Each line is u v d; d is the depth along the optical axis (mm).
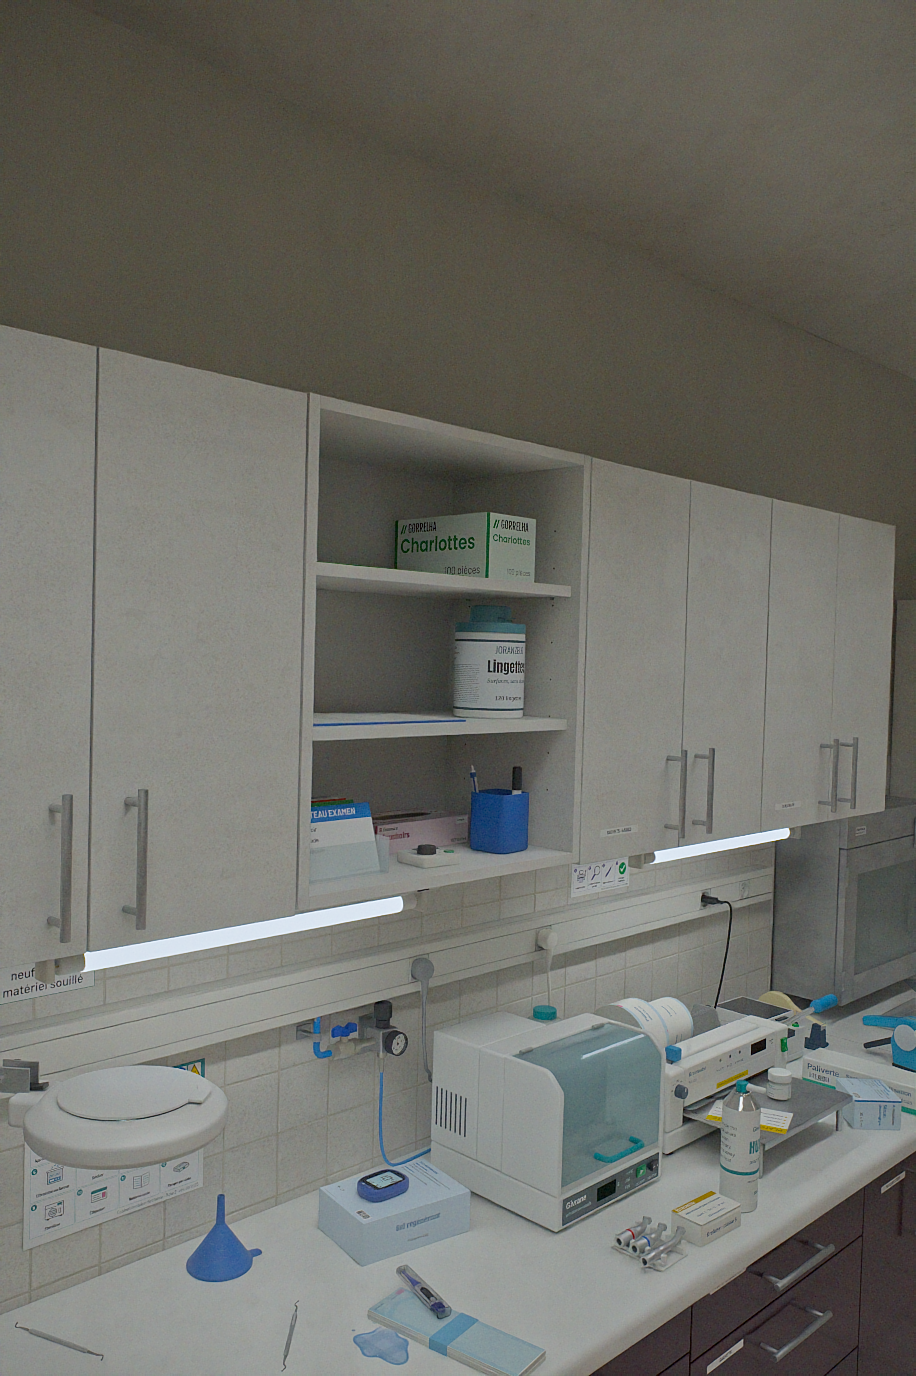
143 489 1355
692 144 2008
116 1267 1745
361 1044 2013
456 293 2178
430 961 2093
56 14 1603
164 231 1737
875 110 1866
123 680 1348
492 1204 1980
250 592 1469
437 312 2145
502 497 2068
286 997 1891
